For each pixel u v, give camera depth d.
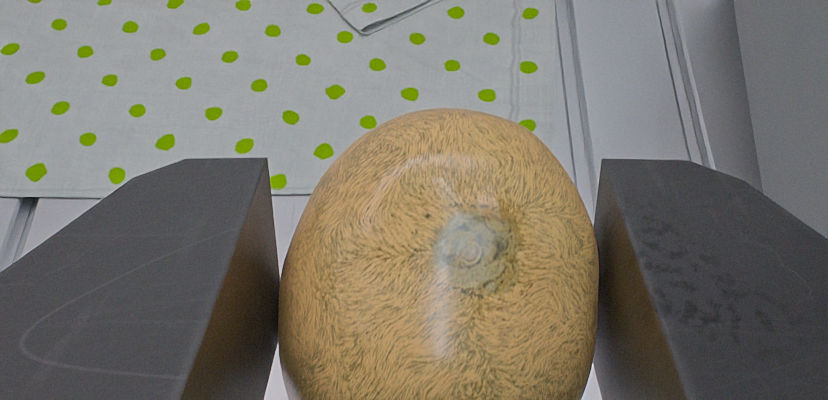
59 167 0.459
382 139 0.098
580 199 0.101
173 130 0.465
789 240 0.091
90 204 0.448
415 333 0.086
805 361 0.075
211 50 0.499
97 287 0.085
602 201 0.106
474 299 0.087
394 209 0.091
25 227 0.458
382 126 0.101
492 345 0.086
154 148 0.460
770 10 0.363
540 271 0.091
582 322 0.095
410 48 0.493
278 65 0.488
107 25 0.516
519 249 0.090
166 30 0.510
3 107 0.483
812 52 0.307
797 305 0.082
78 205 0.449
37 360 0.076
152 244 0.091
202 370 0.078
